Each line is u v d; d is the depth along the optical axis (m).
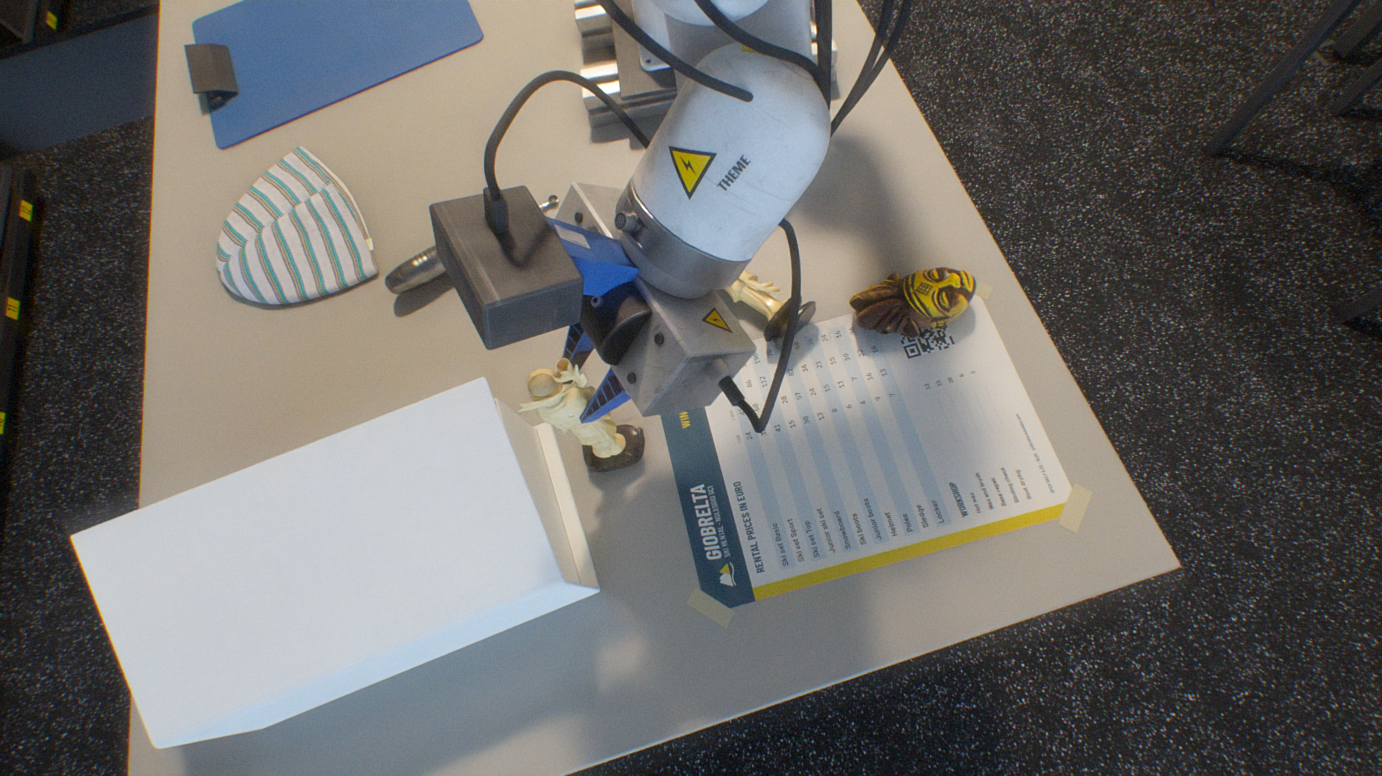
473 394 0.415
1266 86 1.262
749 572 0.496
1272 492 1.169
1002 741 1.069
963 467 0.510
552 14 0.742
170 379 0.611
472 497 0.414
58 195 1.729
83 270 1.626
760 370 0.556
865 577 0.487
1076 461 0.503
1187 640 1.096
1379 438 1.185
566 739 0.466
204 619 0.406
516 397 0.569
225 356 0.614
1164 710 1.063
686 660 0.478
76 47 1.525
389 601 0.411
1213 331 1.288
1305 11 1.555
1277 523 1.149
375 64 0.735
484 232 0.286
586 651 0.487
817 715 1.108
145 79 1.636
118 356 1.520
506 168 0.665
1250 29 1.552
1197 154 1.440
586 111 0.683
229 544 0.407
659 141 0.304
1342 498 1.154
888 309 0.528
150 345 0.627
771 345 0.564
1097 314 1.325
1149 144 1.461
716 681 0.471
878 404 0.535
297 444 0.573
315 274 0.623
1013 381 0.531
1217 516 1.163
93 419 1.463
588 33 0.702
